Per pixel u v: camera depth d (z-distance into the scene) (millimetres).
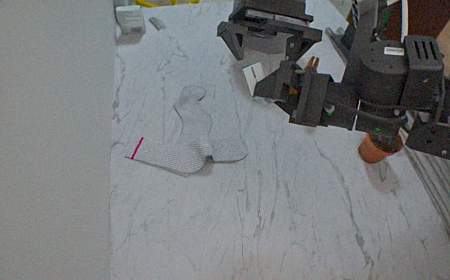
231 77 761
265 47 809
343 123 308
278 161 607
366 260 483
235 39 354
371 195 562
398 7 1920
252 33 389
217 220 526
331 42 873
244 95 722
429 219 529
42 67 326
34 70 304
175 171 580
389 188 572
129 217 524
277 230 517
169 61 793
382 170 599
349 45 806
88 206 422
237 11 349
